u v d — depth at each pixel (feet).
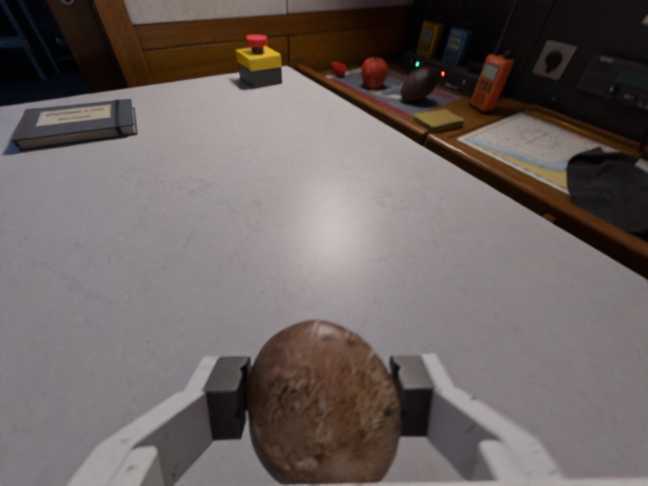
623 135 2.260
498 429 0.228
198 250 0.990
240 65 2.018
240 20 2.350
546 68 2.455
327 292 0.901
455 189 1.308
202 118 1.658
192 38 2.240
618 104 2.216
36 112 1.490
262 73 1.967
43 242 0.980
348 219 1.135
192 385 0.274
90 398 0.671
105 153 1.365
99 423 0.639
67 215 1.073
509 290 0.940
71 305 0.828
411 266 0.989
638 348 0.825
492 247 1.070
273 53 1.971
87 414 0.650
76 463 0.591
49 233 1.009
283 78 2.165
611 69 2.123
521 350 0.803
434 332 0.827
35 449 0.603
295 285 0.912
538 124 2.361
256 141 1.511
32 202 1.111
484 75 2.351
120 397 0.676
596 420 0.693
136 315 0.817
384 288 0.921
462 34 2.647
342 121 1.721
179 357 0.744
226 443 0.626
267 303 0.864
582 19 2.193
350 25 2.910
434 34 2.849
